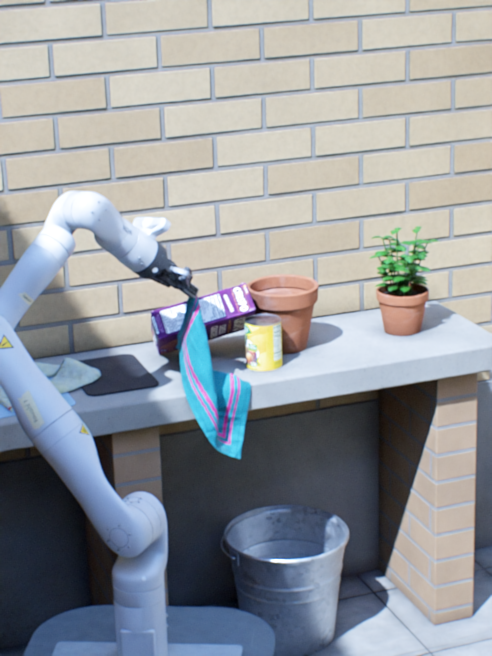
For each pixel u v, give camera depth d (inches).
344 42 127.65
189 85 123.93
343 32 127.35
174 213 126.83
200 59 123.63
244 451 135.89
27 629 133.39
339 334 129.72
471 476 131.01
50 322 125.79
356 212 132.81
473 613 136.34
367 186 132.57
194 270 129.11
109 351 127.36
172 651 108.10
